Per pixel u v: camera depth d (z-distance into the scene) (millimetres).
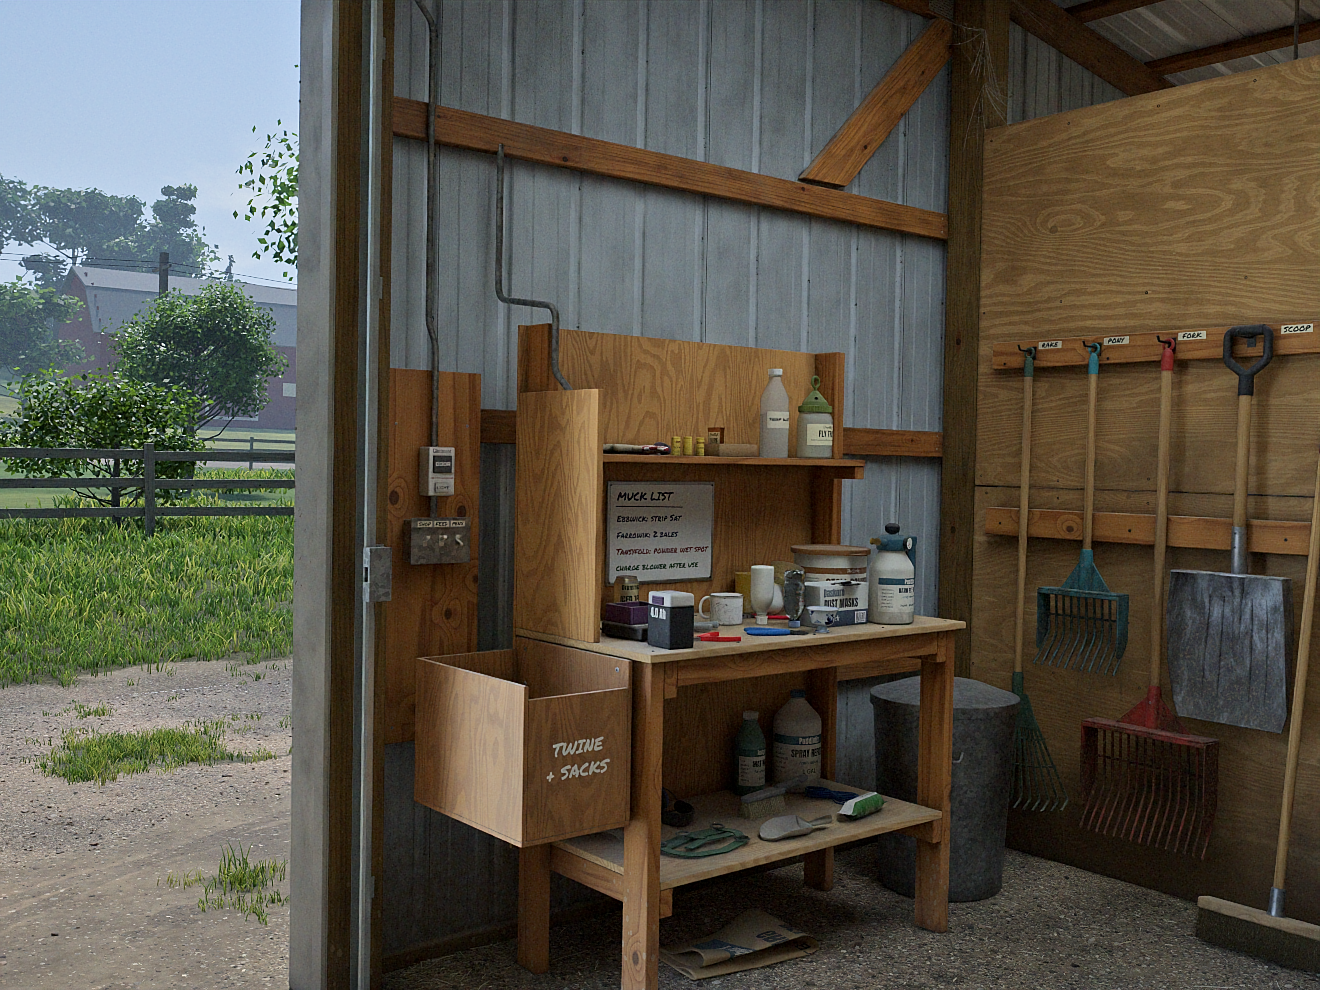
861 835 3308
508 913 3473
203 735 5837
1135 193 3961
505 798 2732
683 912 3667
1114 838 4018
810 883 3902
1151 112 3920
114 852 4115
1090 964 3340
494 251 3380
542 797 2715
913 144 4442
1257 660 3586
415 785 3033
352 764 2968
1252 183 3681
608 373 3390
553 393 3099
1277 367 3627
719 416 3646
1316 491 3479
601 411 2969
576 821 2774
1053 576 4185
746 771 3621
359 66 2925
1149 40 5164
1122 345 3952
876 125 4259
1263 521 3600
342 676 2945
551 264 3499
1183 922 3664
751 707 3763
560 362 3291
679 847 3144
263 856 4103
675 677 2888
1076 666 4120
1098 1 4867
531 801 2697
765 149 3995
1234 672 3635
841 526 4269
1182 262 3844
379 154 2869
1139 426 3952
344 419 2929
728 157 3897
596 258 3597
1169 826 3877
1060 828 4166
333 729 2935
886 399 4394
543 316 3484
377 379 2885
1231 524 3671
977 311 4414
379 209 2874
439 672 2946
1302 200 3573
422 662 3006
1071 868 4120
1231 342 3662
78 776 5056
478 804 2816
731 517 3688
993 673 4365
